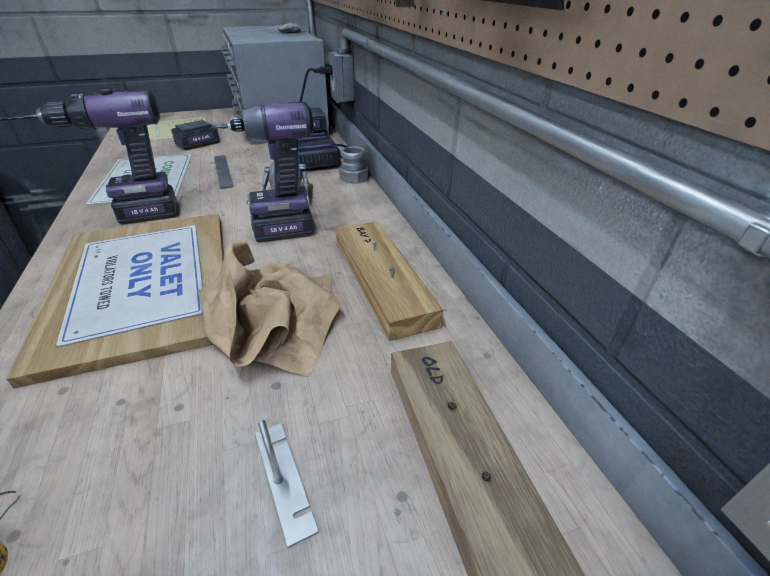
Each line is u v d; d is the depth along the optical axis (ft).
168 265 2.473
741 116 0.894
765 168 0.932
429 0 2.099
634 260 1.308
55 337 1.996
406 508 1.440
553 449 1.623
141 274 2.398
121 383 1.859
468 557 1.241
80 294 2.248
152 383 1.861
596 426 1.530
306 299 2.085
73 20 4.579
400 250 2.757
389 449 1.616
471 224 2.266
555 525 1.282
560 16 1.315
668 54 1.017
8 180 5.254
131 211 2.953
